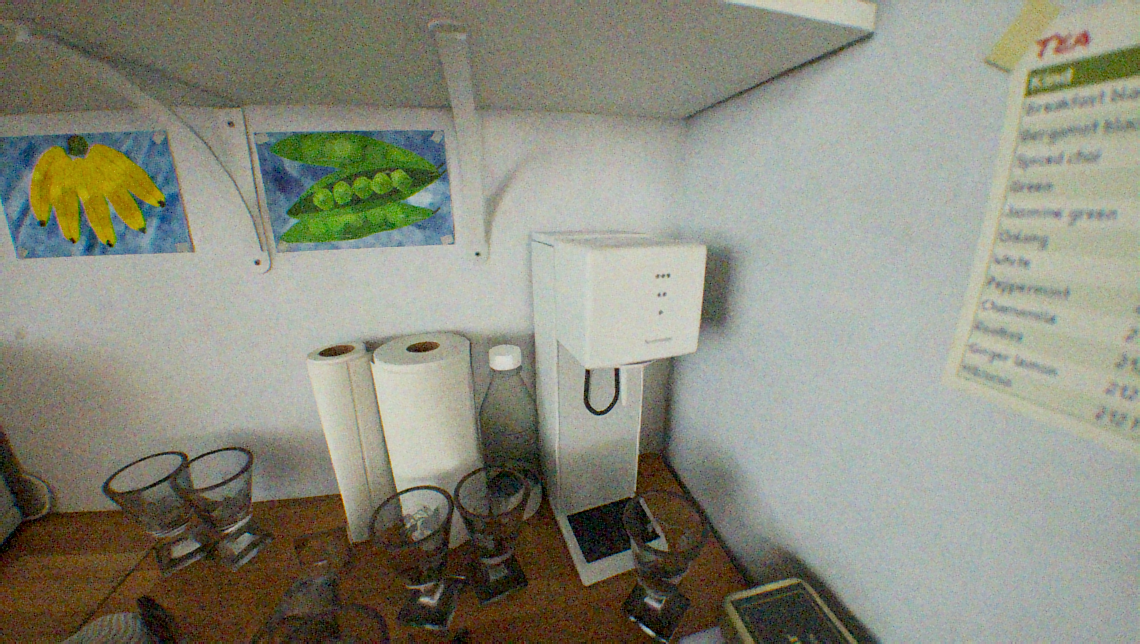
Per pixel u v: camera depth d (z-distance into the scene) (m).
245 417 0.509
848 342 0.302
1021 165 0.183
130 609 0.361
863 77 0.270
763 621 0.293
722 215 0.467
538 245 0.462
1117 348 0.150
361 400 0.448
